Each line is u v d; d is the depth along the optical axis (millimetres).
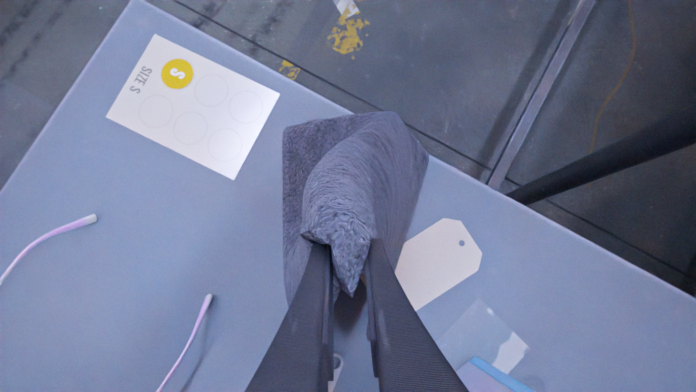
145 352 353
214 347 354
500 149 1265
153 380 350
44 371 350
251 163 375
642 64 1305
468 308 360
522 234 369
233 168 373
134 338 354
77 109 380
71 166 373
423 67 1298
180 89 383
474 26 1318
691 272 1221
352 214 122
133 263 362
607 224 1237
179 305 358
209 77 385
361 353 354
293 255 343
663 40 1317
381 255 122
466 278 363
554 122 1278
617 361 355
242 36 1310
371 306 107
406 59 1301
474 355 354
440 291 360
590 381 352
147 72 385
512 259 366
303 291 112
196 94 382
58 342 353
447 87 1290
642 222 1239
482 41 1311
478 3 1328
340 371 347
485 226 369
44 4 1316
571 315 360
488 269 364
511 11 1326
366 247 119
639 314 360
